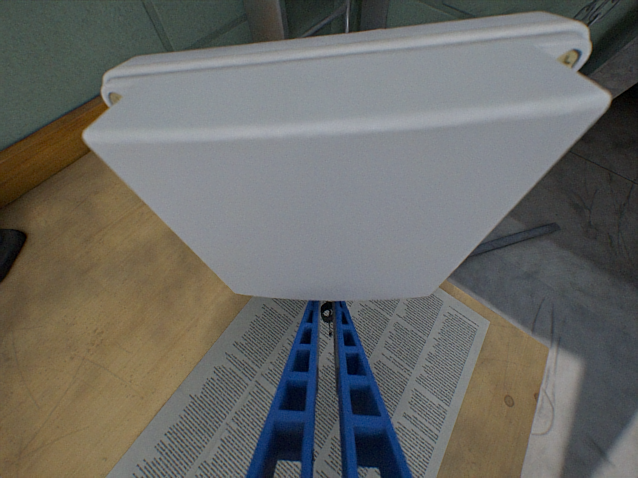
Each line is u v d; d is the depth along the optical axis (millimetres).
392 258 89
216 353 264
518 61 55
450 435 247
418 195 61
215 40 446
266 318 282
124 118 57
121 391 245
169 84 68
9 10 246
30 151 306
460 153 51
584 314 1173
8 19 248
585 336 1130
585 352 1100
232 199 66
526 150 51
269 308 286
